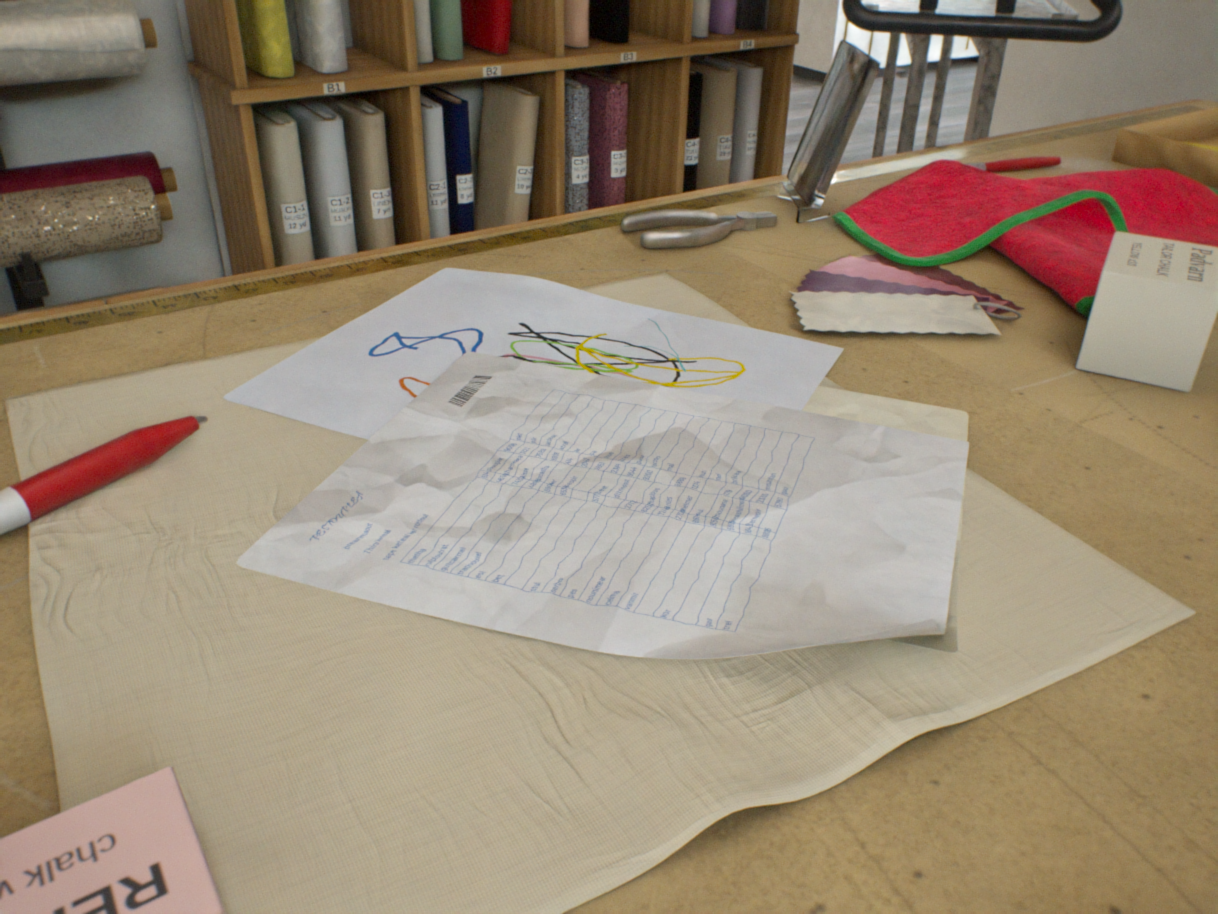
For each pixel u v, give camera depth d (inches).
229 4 71.42
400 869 12.14
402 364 23.27
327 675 14.86
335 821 12.71
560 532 17.83
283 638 15.48
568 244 30.17
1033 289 27.87
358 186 86.14
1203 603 16.65
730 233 31.23
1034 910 11.87
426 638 15.57
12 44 64.33
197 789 13.02
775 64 100.90
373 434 20.59
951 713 14.31
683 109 95.46
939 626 15.32
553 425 20.97
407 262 28.67
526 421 21.09
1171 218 31.93
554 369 23.10
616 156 96.36
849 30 211.66
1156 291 22.20
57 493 17.93
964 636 15.80
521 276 27.36
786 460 19.95
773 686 14.80
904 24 57.55
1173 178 32.39
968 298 26.78
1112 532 18.29
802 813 12.97
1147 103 121.31
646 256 29.45
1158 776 13.58
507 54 86.86
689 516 18.29
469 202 90.27
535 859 12.27
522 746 13.78
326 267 28.29
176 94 83.91
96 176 76.43
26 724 13.99
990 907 11.89
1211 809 13.14
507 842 12.47
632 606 15.99
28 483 17.72
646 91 98.88
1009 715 14.47
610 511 18.39
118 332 24.53
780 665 15.17
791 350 24.24
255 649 15.19
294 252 83.62
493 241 30.22
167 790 11.76
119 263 87.29
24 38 64.58
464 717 14.22
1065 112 130.28
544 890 11.92
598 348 24.12
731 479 19.35
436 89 89.55
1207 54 114.33
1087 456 20.49
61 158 81.52
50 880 10.85
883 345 24.70
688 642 15.19
